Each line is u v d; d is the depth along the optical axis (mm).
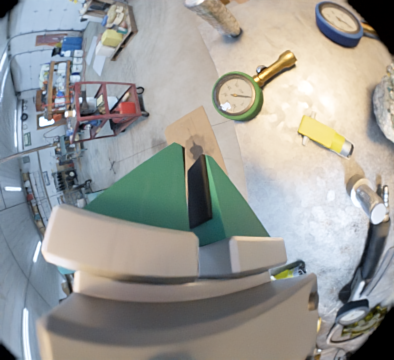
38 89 4855
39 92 4896
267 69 107
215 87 146
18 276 1664
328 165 107
